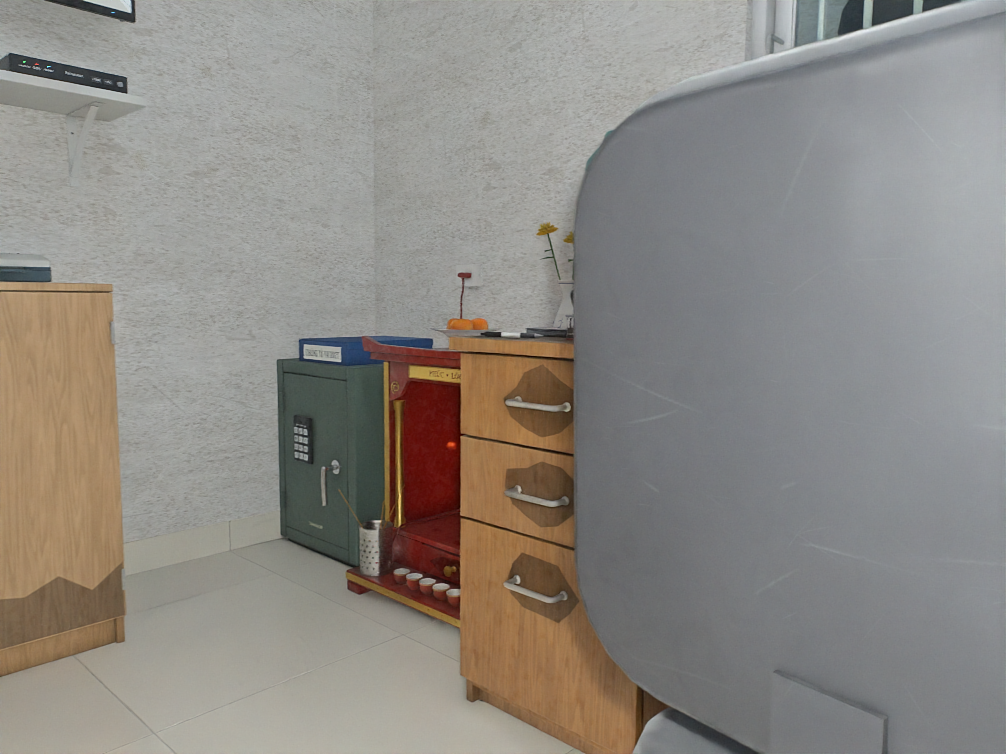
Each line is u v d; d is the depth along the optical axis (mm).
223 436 2450
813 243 360
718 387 416
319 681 1643
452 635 1873
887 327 340
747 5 1790
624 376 470
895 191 328
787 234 370
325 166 2647
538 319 2296
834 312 358
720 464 424
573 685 1322
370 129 2771
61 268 2076
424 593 1966
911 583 350
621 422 478
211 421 2417
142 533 2287
